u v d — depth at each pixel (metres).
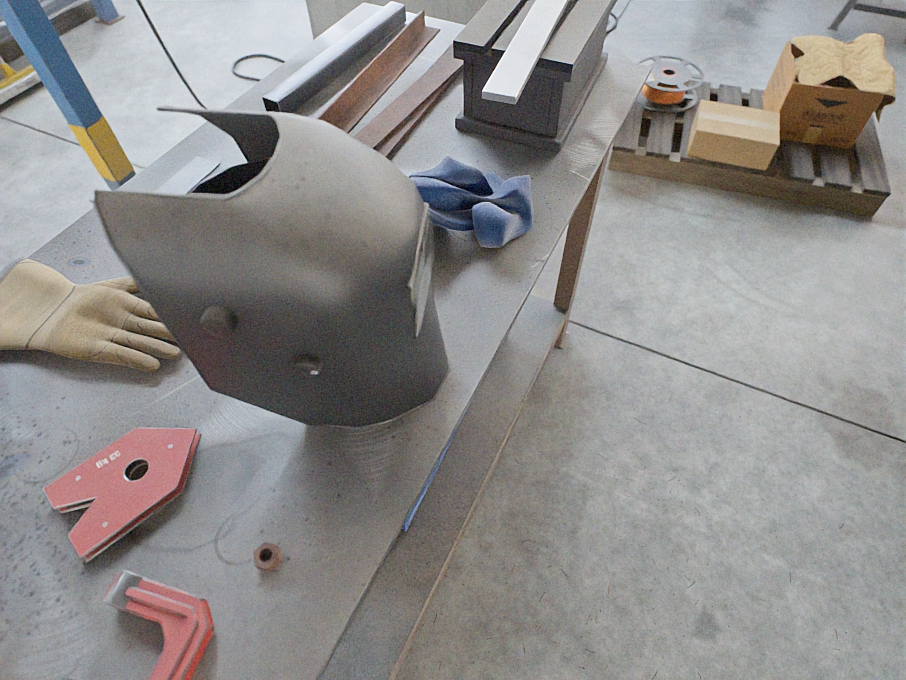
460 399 0.688
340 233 0.464
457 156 0.980
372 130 0.998
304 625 0.539
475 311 0.771
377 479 0.627
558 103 0.925
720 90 2.546
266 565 0.559
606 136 1.014
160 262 0.451
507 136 0.997
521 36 0.884
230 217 0.439
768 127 2.164
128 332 0.730
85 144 2.087
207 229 0.441
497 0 0.988
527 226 0.863
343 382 0.553
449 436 0.659
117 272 0.818
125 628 0.538
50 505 0.611
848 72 2.176
